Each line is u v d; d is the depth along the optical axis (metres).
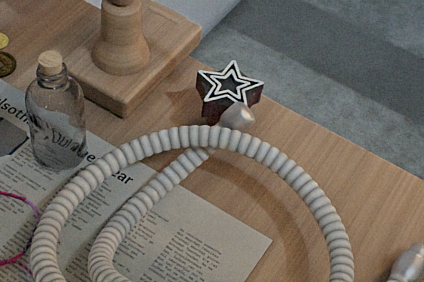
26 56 0.594
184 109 0.575
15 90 0.569
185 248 0.494
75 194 0.467
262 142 0.493
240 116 0.500
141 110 0.570
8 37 0.606
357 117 1.756
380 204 0.535
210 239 0.501
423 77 1.868
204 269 0.485
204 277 0.482
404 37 1.960
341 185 0.543
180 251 0.492
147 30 0.596
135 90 0.553
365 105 1.784
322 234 0.513
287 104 1.760
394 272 0.483
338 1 2.029
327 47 1.904
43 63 0.452
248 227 0.510
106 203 0.511
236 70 0.543
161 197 0.508
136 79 0.560
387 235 0.518
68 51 0.603
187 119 0.569
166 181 0.506
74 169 0.527
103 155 0.490
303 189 0.481
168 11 0.612
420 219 0.530
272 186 0.536
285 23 1.948
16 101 0.562
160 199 0.518
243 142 0.490
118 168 0.489
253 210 0.520
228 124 0.503
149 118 0.566
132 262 0.483
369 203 0.535
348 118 1.751
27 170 0.522
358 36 1.944
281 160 0.487
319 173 0.548
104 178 0.486
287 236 0.509
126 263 0.482
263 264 0.493
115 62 0.554
